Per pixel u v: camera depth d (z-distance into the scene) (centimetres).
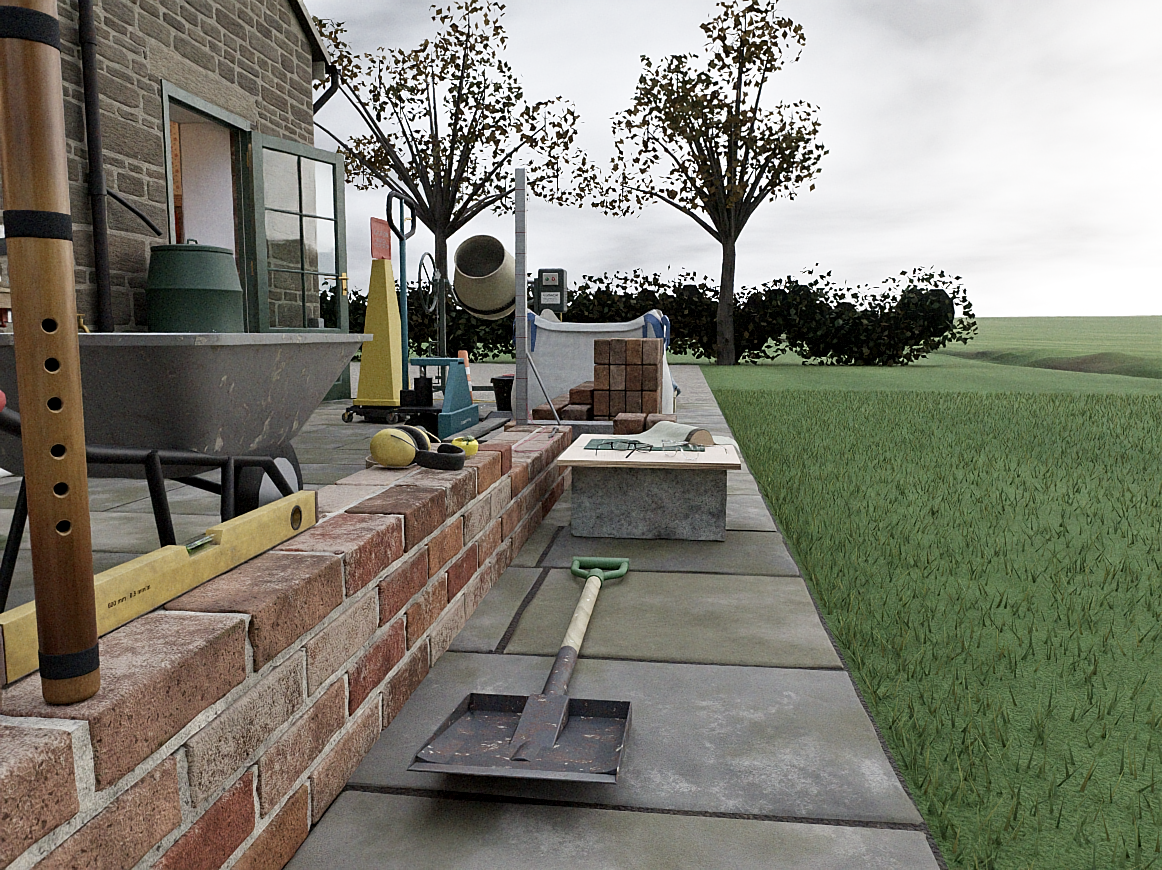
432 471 173.2
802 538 245.2
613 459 236.0
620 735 117.9
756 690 140.1
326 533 119.5
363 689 116.7
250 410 155.6
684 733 125.0
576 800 107.7
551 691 129.4
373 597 119.9
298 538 116.5
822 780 111.9
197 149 637.1
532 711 122.5
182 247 485.6
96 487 319.4
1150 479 356.4
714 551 229.5
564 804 107.0
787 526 264.7
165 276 485.3
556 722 119.2
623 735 111.6
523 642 161.4
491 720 126.7
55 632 63.1
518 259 330.4
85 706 64.1
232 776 83.3
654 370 359.1
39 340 60.6
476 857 95.2
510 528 215.7
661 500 241.0
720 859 95.1
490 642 161.3
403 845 97.4
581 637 156.3
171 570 89.2
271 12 661.2
